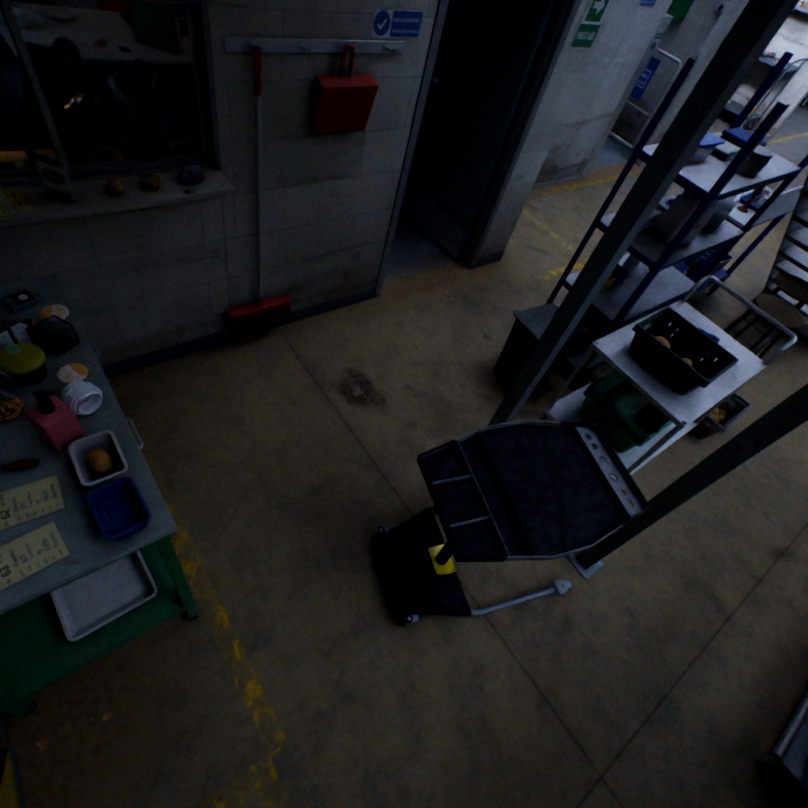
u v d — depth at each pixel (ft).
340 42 6.405
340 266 9.557
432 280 11.774
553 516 5.575
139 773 5.307
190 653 6.058
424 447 8.727
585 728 6.485
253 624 6.404
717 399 7.420
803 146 25.065
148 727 5.544
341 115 6.980
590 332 11.028
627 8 12.677
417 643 6.688
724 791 6.412
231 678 5.988
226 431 8.081
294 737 5.764
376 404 9.094
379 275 10.434
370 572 7.154
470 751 6.051
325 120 6.908
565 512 5.642
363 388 9.251
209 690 5.868
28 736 5.317
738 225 10.748
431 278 11.808
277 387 8.854
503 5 9.009
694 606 7.921
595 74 13.762
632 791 6.175
